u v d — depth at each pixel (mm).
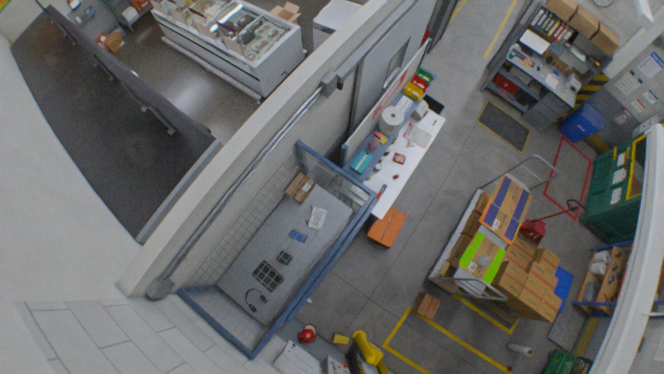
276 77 4377
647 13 1131
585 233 3836
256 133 1489
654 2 1793
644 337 2058
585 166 4220
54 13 2999
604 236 3706
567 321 3351
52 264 914
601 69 3000
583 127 3946
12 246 748
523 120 4495
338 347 3442
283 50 4060
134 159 2177
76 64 2575
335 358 2926
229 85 4704
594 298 3353
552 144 4352
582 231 3849
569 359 2803
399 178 3217
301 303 1750
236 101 4597
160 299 1488
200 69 4838
